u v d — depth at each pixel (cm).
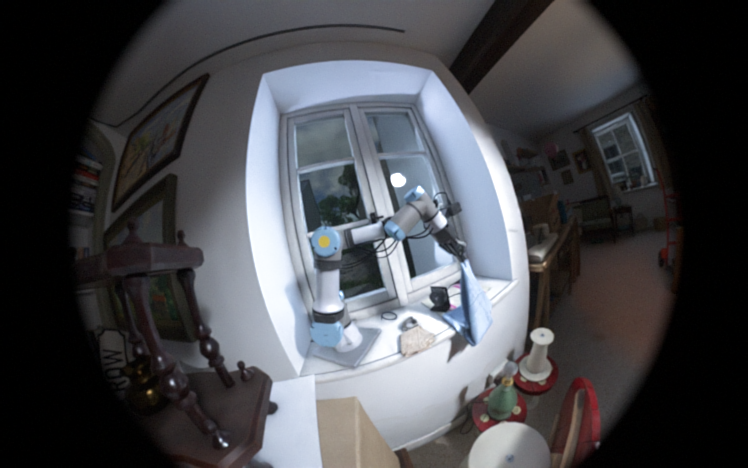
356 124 77.1
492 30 30.3
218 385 10.3
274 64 40.6
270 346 30.9
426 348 36.6
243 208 34.2
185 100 25.6
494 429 15.7
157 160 22.0
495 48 40.6
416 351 35.7
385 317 63.4
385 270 72.4
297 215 66.8
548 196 83.1
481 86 94.4
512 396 23.6
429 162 85.6
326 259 35.1
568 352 34.5
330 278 35.5
